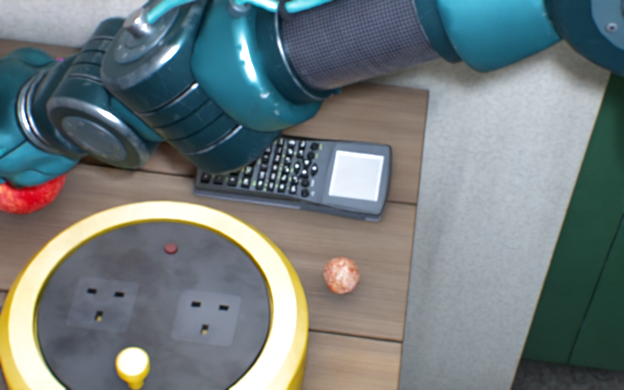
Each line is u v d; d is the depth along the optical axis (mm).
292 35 649
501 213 1389
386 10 622
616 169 1646
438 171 1346
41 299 974
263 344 957
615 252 1785
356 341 1047
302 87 660
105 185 1146
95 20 1234
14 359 938
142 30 685
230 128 692
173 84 670
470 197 1374
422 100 1232
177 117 685
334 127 1204
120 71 681
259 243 1017
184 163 1167
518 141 1293
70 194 1137
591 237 1765
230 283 991
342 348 1042
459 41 598
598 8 554
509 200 1369
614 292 1861
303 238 1115
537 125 1270
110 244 1011
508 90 1236
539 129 1274
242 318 970
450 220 1411
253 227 1038
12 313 965
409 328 1596
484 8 584
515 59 607
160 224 1026
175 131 695
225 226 1027
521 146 1298
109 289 983
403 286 1085
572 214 1731
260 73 653
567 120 1259
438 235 1435
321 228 1123
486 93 1243
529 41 590
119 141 752
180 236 1019
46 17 1240
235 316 971
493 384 1676
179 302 977
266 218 1128
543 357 2025
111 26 765
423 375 1682
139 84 670
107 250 1007
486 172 1337
